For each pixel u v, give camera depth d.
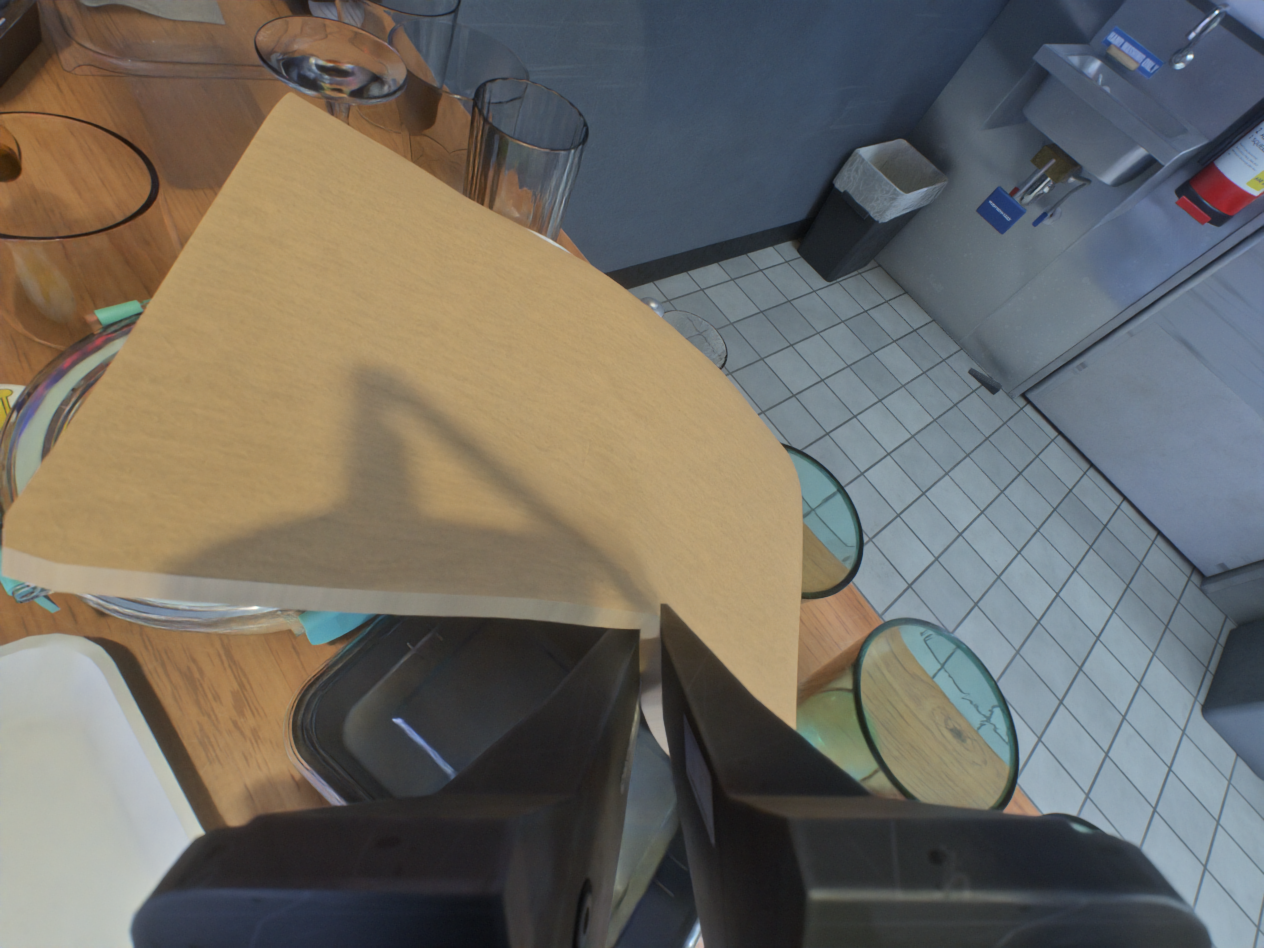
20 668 0.206
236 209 0.128
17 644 0.205
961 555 1.717
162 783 0.200
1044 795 1.401
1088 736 1.536
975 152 2.023
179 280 0.108
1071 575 1.834
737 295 1.989
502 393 0.144
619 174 1.368
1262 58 1.463
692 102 1.321
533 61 1.003
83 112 0.356
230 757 0.226
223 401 0.094
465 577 0.087
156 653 0.235
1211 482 1.928
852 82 1.647
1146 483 2.061
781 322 1.994
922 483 1.820
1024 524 1.883
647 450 0.172
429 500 0.100
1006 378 2.227
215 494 0.079
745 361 1.832
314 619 0.201
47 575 0.062
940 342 2.266
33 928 0.186
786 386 1.837
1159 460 2.008
